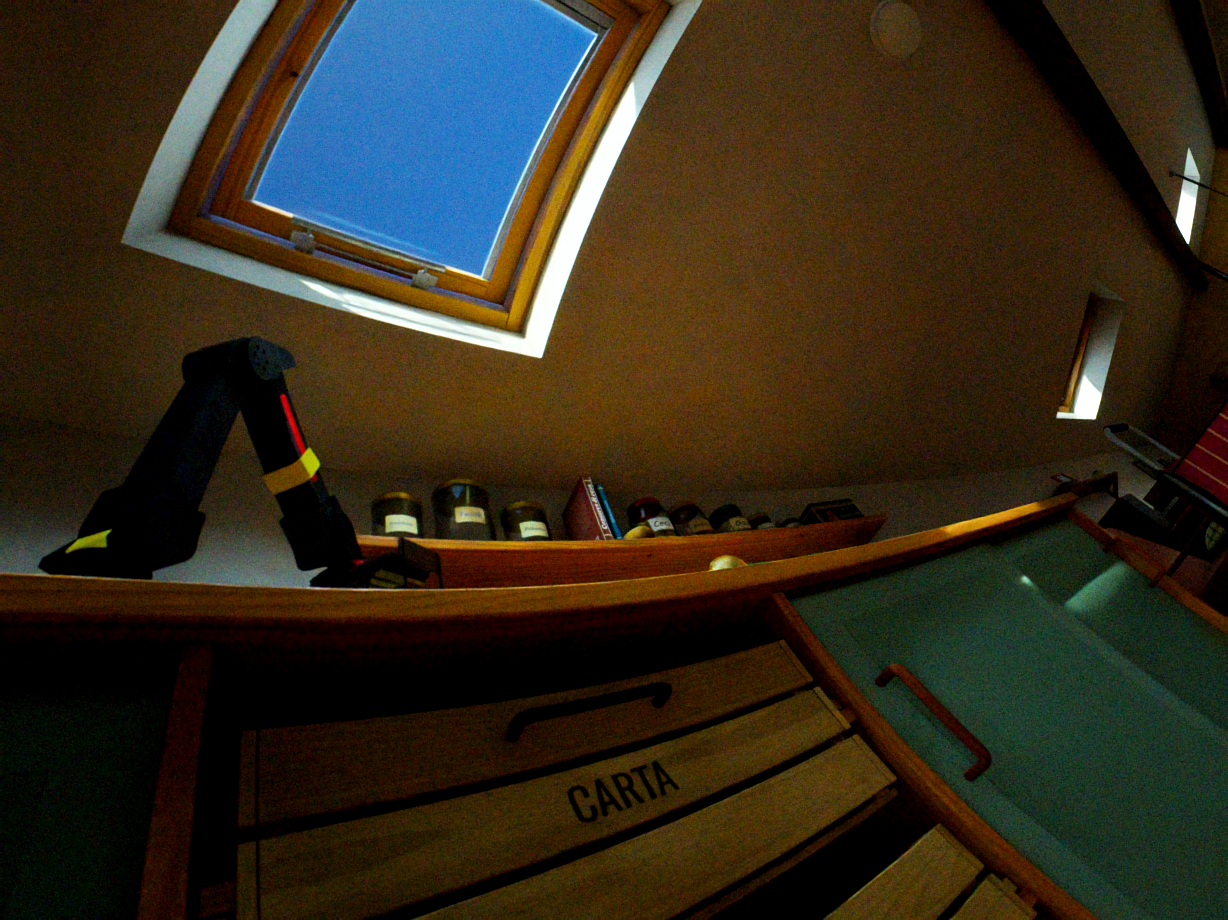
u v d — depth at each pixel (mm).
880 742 367
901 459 1961
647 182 1090
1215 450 1190
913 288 1939
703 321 1243
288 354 361
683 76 1130
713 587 425
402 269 818
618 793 200
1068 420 3373
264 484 406
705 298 1244
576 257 963
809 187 1499
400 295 780
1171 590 1057
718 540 923
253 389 289
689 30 1122
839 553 596
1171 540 2122
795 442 1517
